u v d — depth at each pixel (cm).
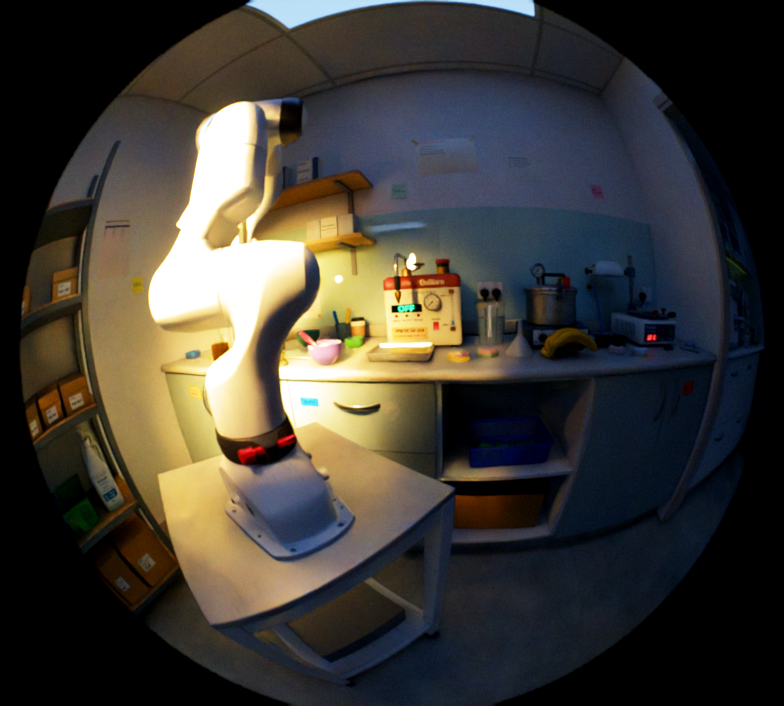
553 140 100.3
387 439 87.0
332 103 120.4
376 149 123.2
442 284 99.5
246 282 29.7
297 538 29.2
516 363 77.1
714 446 50.9
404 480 44.4
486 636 50.2
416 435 84.5
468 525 98.7
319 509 32.0
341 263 139.6
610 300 111.9
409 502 38.7
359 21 51.7
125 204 70.3
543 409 122.5
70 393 36.1
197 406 107.1
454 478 87.1
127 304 85.5
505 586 74.6
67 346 46.8
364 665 33.0
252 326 30.8
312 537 30.3
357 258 137.2
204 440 111.3
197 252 27.4
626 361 65.5
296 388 90.8
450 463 95.5
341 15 43.5
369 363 90.1
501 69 90.3
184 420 112.9
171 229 107.5
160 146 77.6
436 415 83.9
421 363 85.7
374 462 50.5
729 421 44.4
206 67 50.3
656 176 68.4
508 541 95.2
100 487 40.1
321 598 23.0
